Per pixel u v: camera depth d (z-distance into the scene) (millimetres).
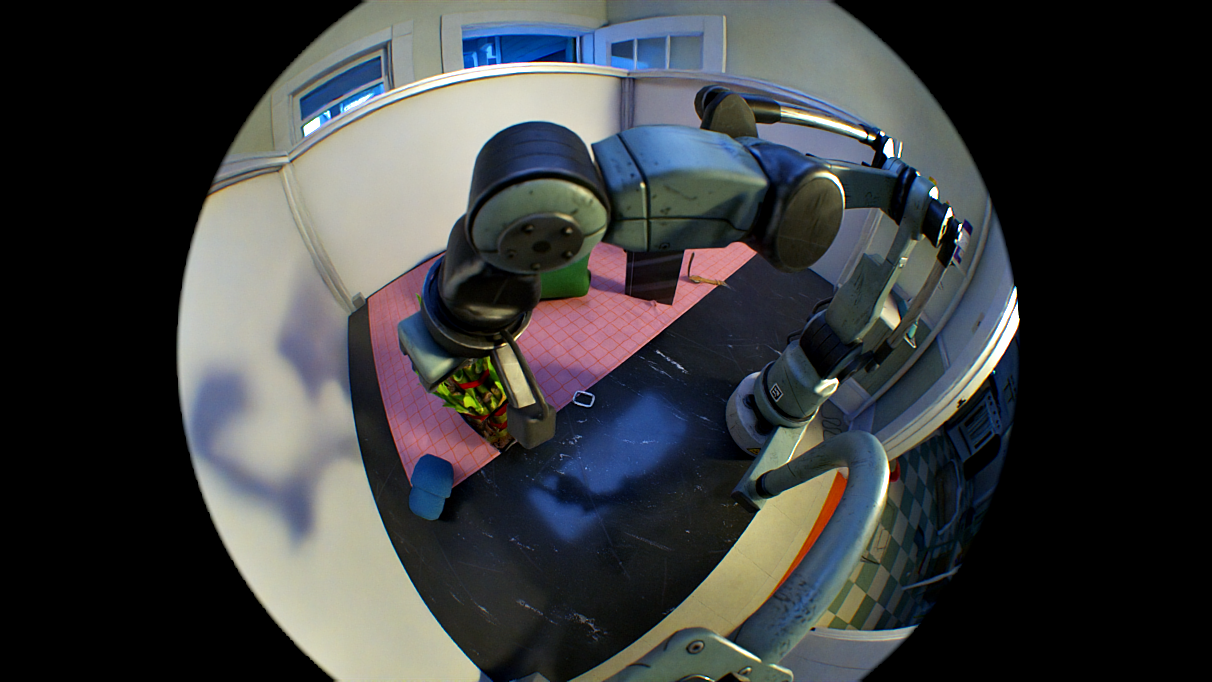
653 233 81
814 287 649
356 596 102
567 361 479
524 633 196
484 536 287
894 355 837
